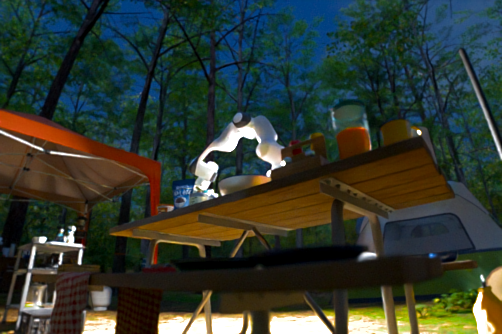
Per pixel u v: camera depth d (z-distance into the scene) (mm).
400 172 866
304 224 1606
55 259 3806
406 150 726
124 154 3827
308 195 1068
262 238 1420
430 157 761
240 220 1426
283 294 627
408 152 725
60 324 952
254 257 519
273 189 994
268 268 438
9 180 4917
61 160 5095
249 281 455
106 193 5481
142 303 1170
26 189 5220
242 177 1160
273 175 1038
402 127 781
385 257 329
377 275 329
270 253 475
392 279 316
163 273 616
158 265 998
